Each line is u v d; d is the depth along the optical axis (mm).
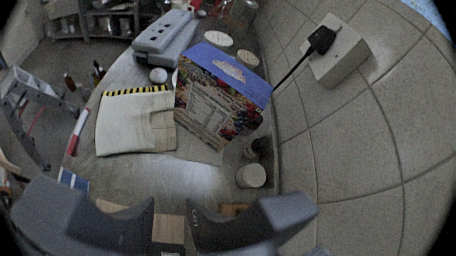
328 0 199
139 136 264
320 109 235
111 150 228
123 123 263
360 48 123
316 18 253
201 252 66
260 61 514
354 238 88
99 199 176
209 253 53
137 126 276
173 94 371
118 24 1255
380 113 112
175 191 264
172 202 250
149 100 320
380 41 97
